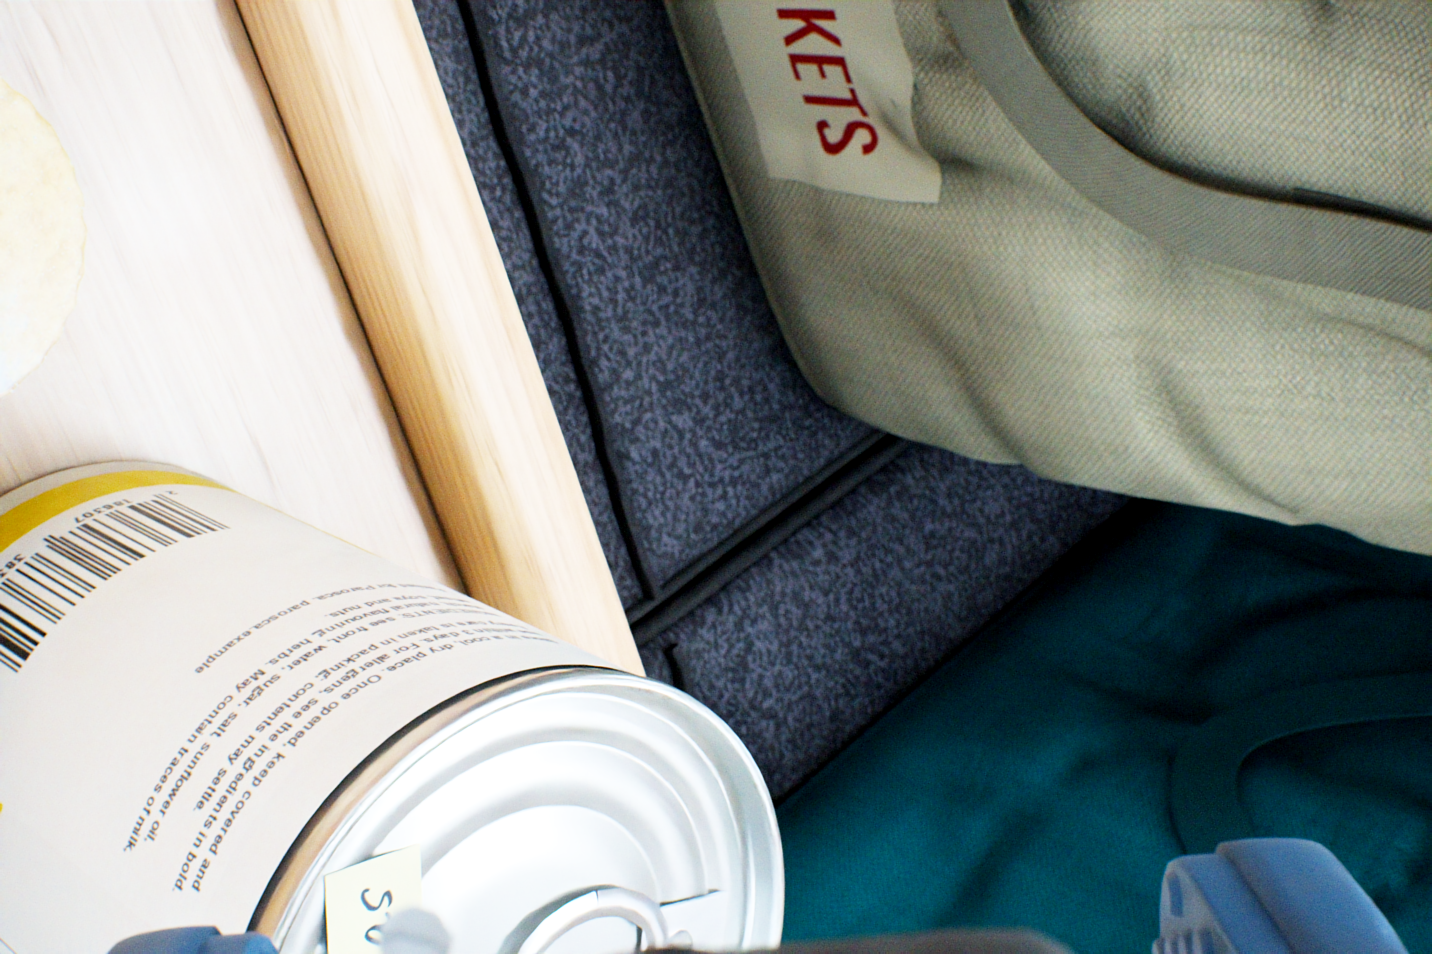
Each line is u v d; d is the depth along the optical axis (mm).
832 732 815
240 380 311
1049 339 623
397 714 216
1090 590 858
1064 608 852
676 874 243
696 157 696
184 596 250
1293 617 808
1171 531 878
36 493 289
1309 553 856
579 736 229
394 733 214
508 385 322
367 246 308
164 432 305
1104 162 547
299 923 209
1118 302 601
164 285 299
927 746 799
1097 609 846
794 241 695
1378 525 608
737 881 251
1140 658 817
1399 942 117
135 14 287
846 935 740
